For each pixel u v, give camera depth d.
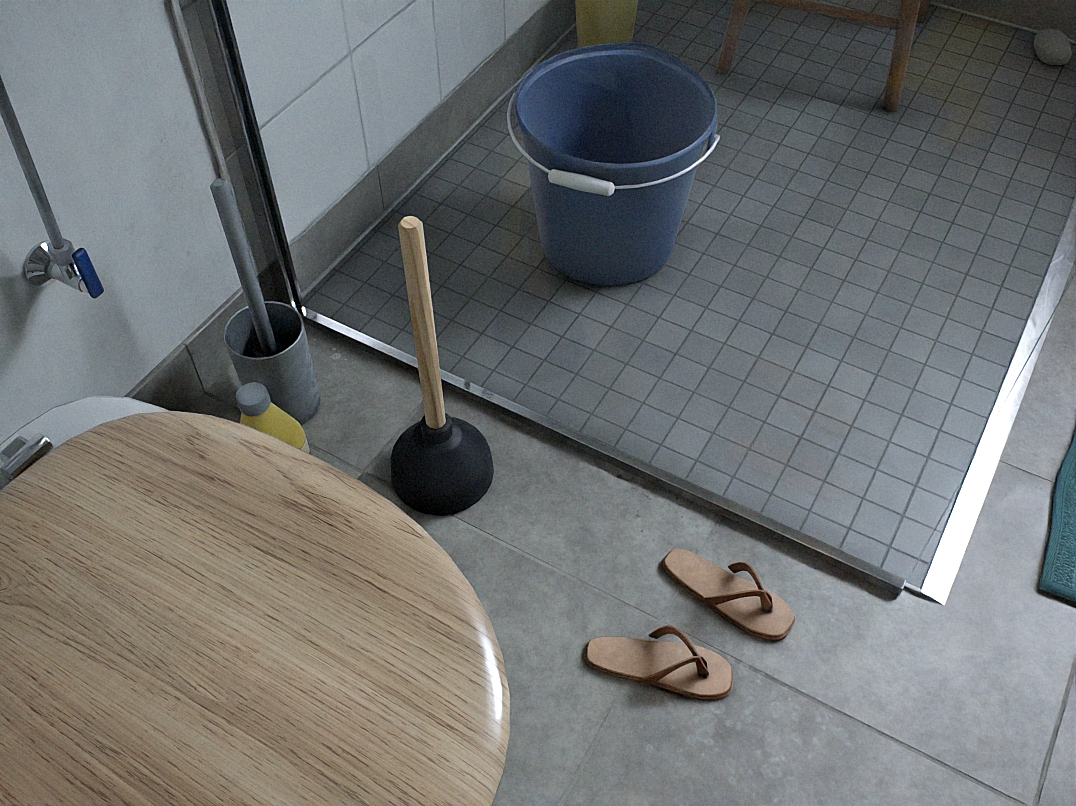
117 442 0.823
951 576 1.266
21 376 1.163
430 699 0.689
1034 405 1.432
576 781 1.117
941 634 1.220
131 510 0.778
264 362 1.298
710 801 1.103
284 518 0.776
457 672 0.703
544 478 1.361
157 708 0.681
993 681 1.184
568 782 1.116
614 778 1.118
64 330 1.192
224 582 0.739
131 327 1.287
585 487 1.352
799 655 1.205
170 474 0.801
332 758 0.662
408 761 0.663
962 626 1.227
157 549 0.756
